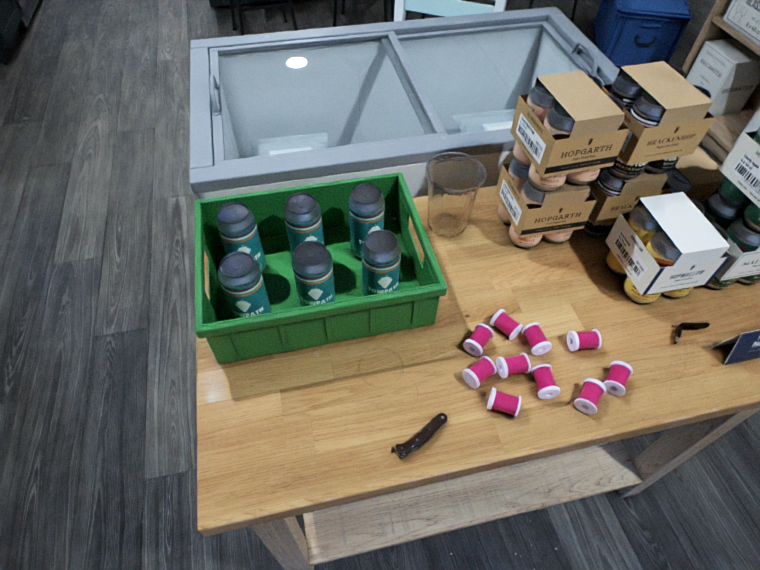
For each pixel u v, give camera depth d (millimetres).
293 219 867
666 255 835
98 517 1445
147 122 2639
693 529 1444
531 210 925
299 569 1252
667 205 887
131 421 1624
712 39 2476
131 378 1719
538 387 812
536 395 823
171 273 2008
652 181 936
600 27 3245
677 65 3071
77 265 2028
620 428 790
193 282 1981
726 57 2362
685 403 818
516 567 1379
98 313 1884
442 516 1308
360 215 891
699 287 968
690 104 812
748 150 818
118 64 2998
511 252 1018
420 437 760
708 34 2448
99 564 1371
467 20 1477
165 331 1838
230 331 769
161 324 1857
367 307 801
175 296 1937
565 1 3614
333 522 1295
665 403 817
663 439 1256
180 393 1687
